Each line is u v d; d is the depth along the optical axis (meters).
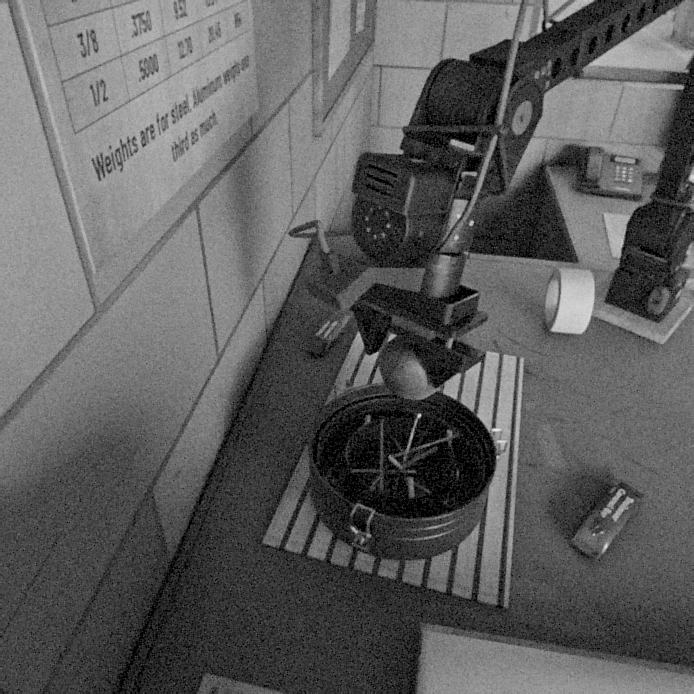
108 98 0.406
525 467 0.741
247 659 0.546
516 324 0.994
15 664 0.376
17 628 0.373
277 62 0.826
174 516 0.624
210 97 0.589
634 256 0.966
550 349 0.940
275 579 0.611
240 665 0.541
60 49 0.349
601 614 0.589
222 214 0.669
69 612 0.434
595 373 0.894
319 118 1.109
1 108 0.310
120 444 0.485
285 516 0.668
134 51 0.433
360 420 0.750
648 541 0.658
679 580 0.621
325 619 0.578
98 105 0.395
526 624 0.579
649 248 0.921
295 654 0.551
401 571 0.617
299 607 0.587
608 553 0.645
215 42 0.586
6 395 0.339
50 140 0.353
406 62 2.005
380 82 2.055
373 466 0.727
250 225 0.783
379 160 0.415
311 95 1.075
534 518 0.679
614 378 0.886
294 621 0.576
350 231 0.524
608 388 0.867
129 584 0.532
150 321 0.515
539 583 0.614
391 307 0.506
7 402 0.340
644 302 0.979
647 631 0.576
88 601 0.460
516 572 0.624
